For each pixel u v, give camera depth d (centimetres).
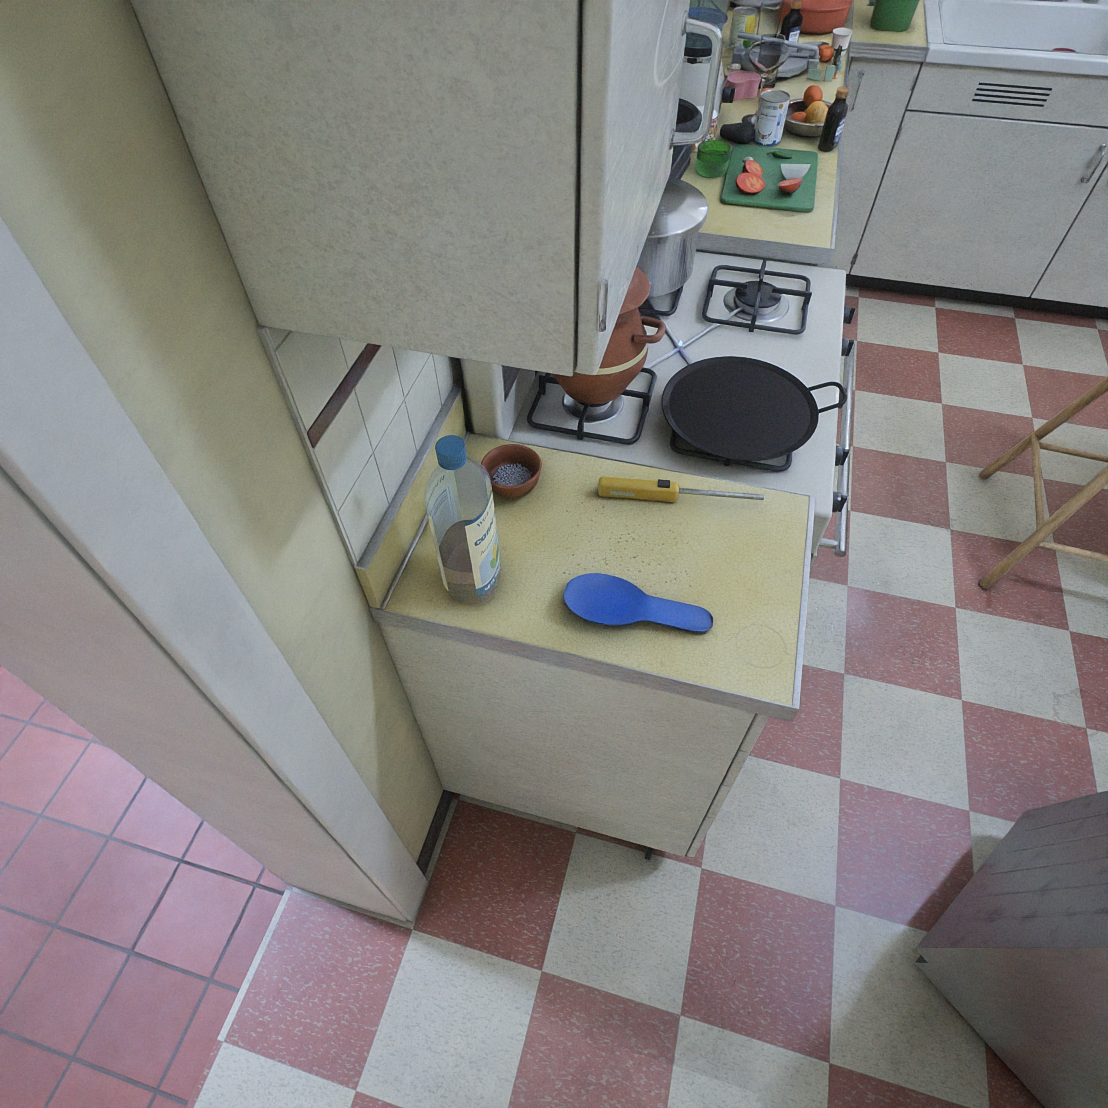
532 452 118.8
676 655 101.2
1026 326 289.9
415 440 109.9
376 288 61.4
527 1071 147.5
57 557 53.9
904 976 156.0
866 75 242.5
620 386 126.8
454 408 120.1
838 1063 147.1
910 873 168.4
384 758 128.0
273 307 66.3
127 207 51.6
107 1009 155.8
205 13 47.6
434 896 167.8
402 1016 153.8
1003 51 227.0
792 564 110.2
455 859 172.6
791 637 102.5
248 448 71.2
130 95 50.0
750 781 182.2
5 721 196.9
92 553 52.9
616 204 55.0
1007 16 256.8
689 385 134.9
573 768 137.8
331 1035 152.0
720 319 151.5
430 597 108.1
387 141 51.0
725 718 105.0
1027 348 281.6
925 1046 148.5
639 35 50.3
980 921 137.4
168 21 48.7
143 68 50.5
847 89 179.6
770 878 168.5
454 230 55.1
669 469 122.5
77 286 49.0
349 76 48.2
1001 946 124.8
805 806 178.2
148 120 51.8
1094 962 107.5
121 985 158.4
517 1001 154.9
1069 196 253.7
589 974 157.6
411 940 162.4
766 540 113.1
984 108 240.7
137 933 164.6
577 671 106.2
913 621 209.1
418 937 162.8
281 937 163.4
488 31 43.9
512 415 132.0
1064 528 228.1
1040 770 182.2
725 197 174.6
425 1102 144.9
